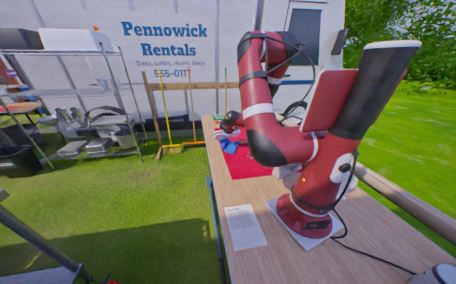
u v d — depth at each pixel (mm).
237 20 2072
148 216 1416
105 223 1356
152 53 2116
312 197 489
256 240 533
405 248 509
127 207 1505
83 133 2508
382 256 489
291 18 2117
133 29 1947
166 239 1232
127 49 2049
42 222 1367
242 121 847
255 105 455
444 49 10568
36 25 1796
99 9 1806
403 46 269
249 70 474
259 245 519
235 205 665
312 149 441
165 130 2710
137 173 1967
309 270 456
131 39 1998
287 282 432
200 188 1729
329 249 507
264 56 532
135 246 1185
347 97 356
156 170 2009
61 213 1448
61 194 1657
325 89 340
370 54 302
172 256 1123
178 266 1068
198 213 1443
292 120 3070
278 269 459
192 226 1329
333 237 504
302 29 2210
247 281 434
